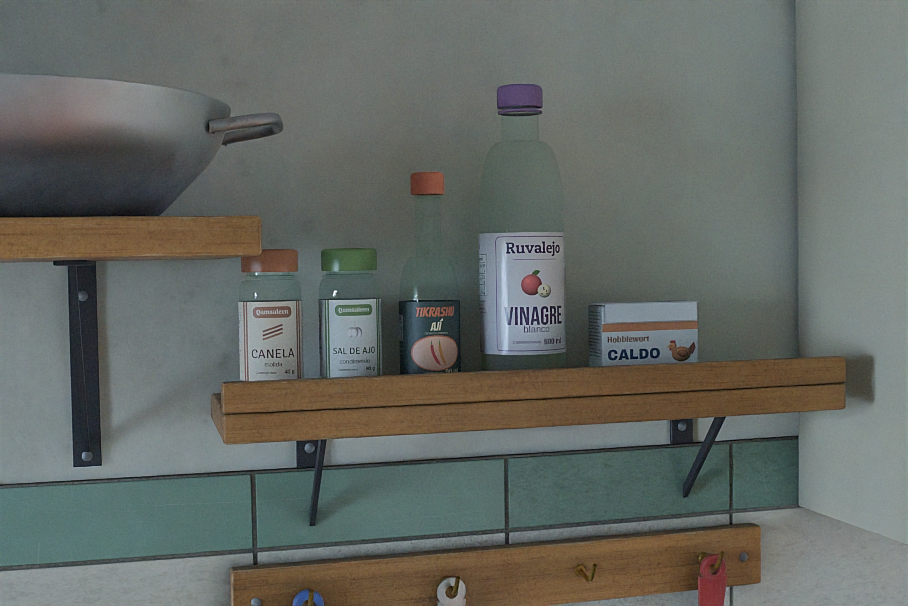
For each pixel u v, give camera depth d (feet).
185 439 2.801
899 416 2.780
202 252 1.837
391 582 2.865
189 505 2.780
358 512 2.891
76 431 2.719
